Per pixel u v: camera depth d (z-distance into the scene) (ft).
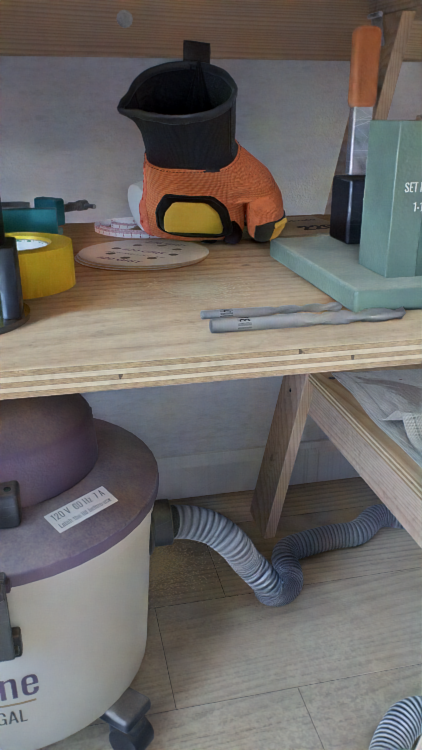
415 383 3.122
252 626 3.059
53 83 3.109
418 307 1.559
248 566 2.753
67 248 1.713
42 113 3.146
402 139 1.491
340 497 4.065
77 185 3.298
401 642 2.968
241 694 2.706
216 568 3.441
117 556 2.155
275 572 2.862
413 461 2.471
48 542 1.981
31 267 1.630
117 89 3.179
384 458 2.581
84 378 1.249
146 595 2.510
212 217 2.144
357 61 1.874
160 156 1.973
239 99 3.318
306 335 1.394
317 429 4.136
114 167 3.306
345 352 1.352
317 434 4.149
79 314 1.533
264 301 1.635
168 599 3.226
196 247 2.180
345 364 1.362
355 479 4.260
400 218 1.560
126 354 1.287
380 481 2.706
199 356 1.286
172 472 3.975
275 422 3.674
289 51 3.159
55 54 2.952
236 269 1.954
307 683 2.757
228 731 2.546
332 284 1.632
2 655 1.914
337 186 2.012
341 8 3.140
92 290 1.732
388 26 2.907
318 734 2.535
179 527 2.549
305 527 3.776
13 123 3.134
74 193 3.309
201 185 2.048
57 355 1.282
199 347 1.325
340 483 4.215
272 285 1.780
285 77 3.327
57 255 1.675
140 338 1.376
